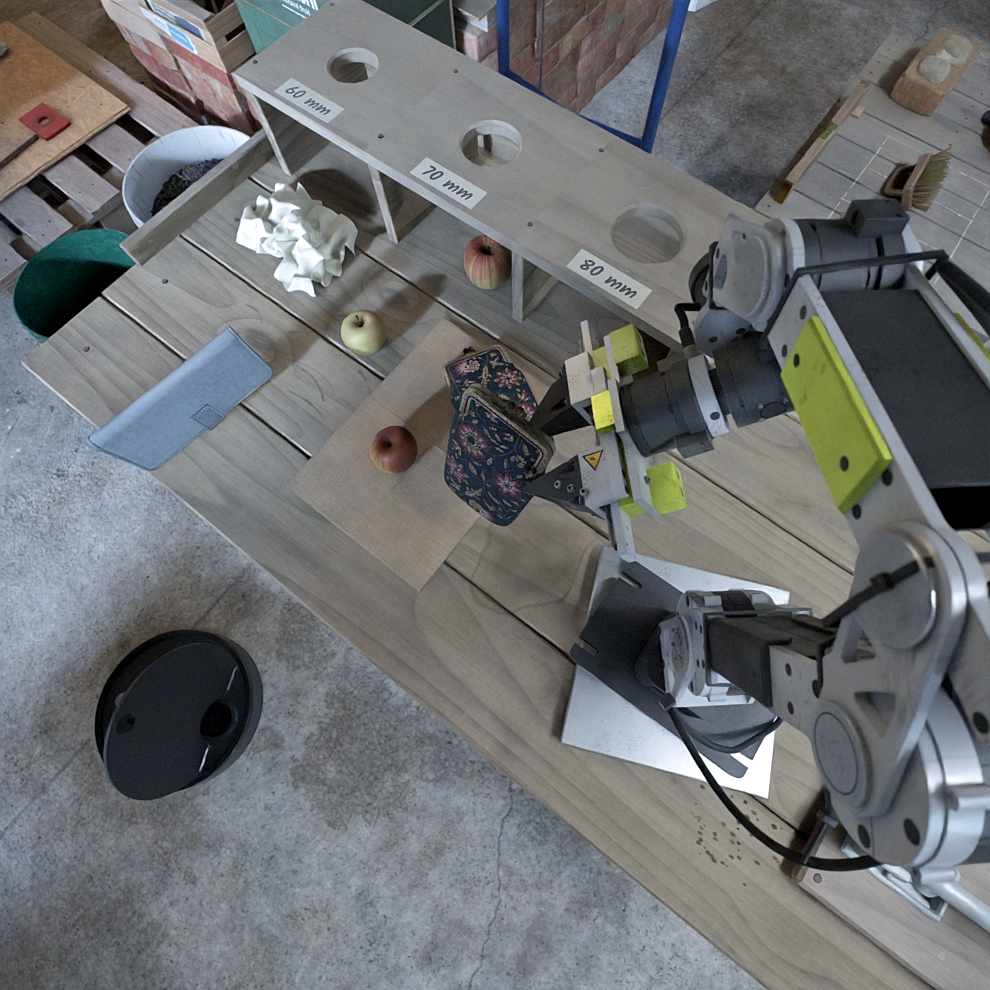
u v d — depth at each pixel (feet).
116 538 4.806
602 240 1.999
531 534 2.153
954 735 0.649
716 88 6.669
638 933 3.900
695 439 1.254
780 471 2.245
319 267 2.449
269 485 2.210
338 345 2.427
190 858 4.028
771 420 2.319
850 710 0.743
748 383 1.181
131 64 6.740
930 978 1.639
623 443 1.303
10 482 4.966
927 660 0.599
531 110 2.210
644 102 6.580
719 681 1.389
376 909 3.936
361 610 2.054
